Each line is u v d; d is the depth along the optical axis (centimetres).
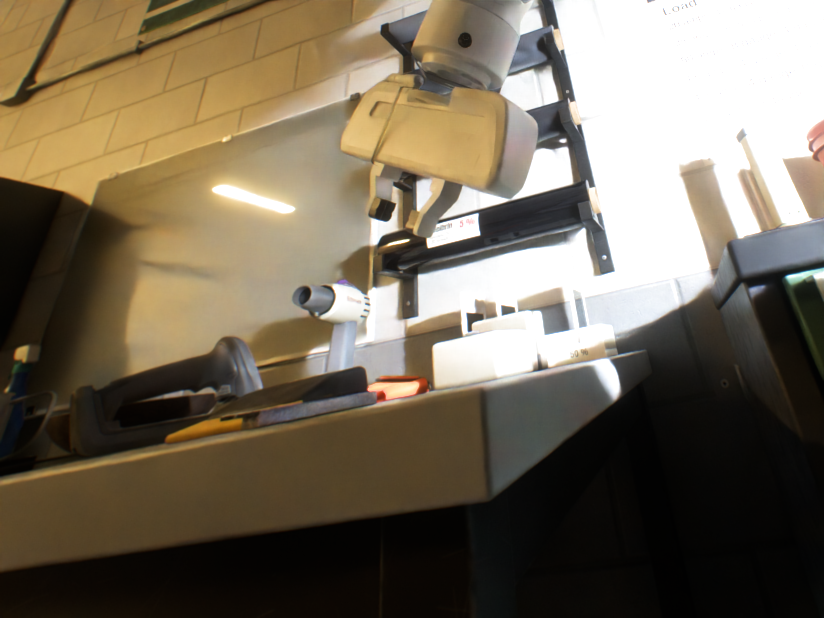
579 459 36.6
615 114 107.8
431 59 37.7
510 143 32.3
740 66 103.5
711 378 78.9
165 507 20.8
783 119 95.3
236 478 20.5
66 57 196.8
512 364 51.8
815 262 38.1
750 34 106.4
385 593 18.6
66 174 159.1
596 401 37.0
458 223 93.1
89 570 23.1
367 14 151.1
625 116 106.8
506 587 20.1
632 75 111.3
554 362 72.7
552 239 98.5
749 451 73.4
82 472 22.8
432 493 18.0
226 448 21.2
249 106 147.3
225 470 20.8
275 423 27.5
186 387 64.0
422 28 38.2
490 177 31.4
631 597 69.7
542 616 71.6
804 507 44.1
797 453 38.2
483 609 18.1
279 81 148.6
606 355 71.1
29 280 140.2
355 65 141.6
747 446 73.7
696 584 68.3
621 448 78.4
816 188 88.0
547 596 72.5
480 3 37.5
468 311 83.7
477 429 18.6
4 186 140.0
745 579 67.0
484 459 18.1
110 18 201.2
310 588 20.0
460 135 34.5
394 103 38.8
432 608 18.0
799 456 37.6
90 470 22.7
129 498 21.5
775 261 38.8
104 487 22.1
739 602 66.2
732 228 89.1
